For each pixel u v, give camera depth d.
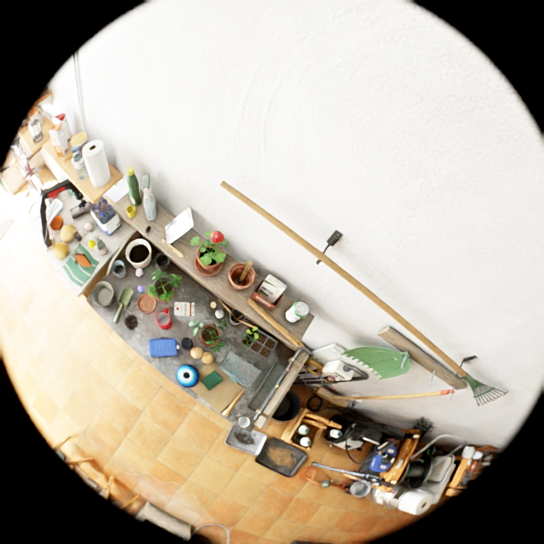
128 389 1.817
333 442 1.890
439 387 1.038
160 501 1.386
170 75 0.553
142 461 1.547
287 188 0.687
